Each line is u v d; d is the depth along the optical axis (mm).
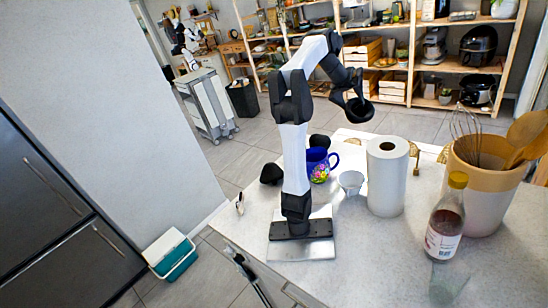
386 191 673
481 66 2269
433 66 2539
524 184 707
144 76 1486
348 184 869
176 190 1845
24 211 1203
